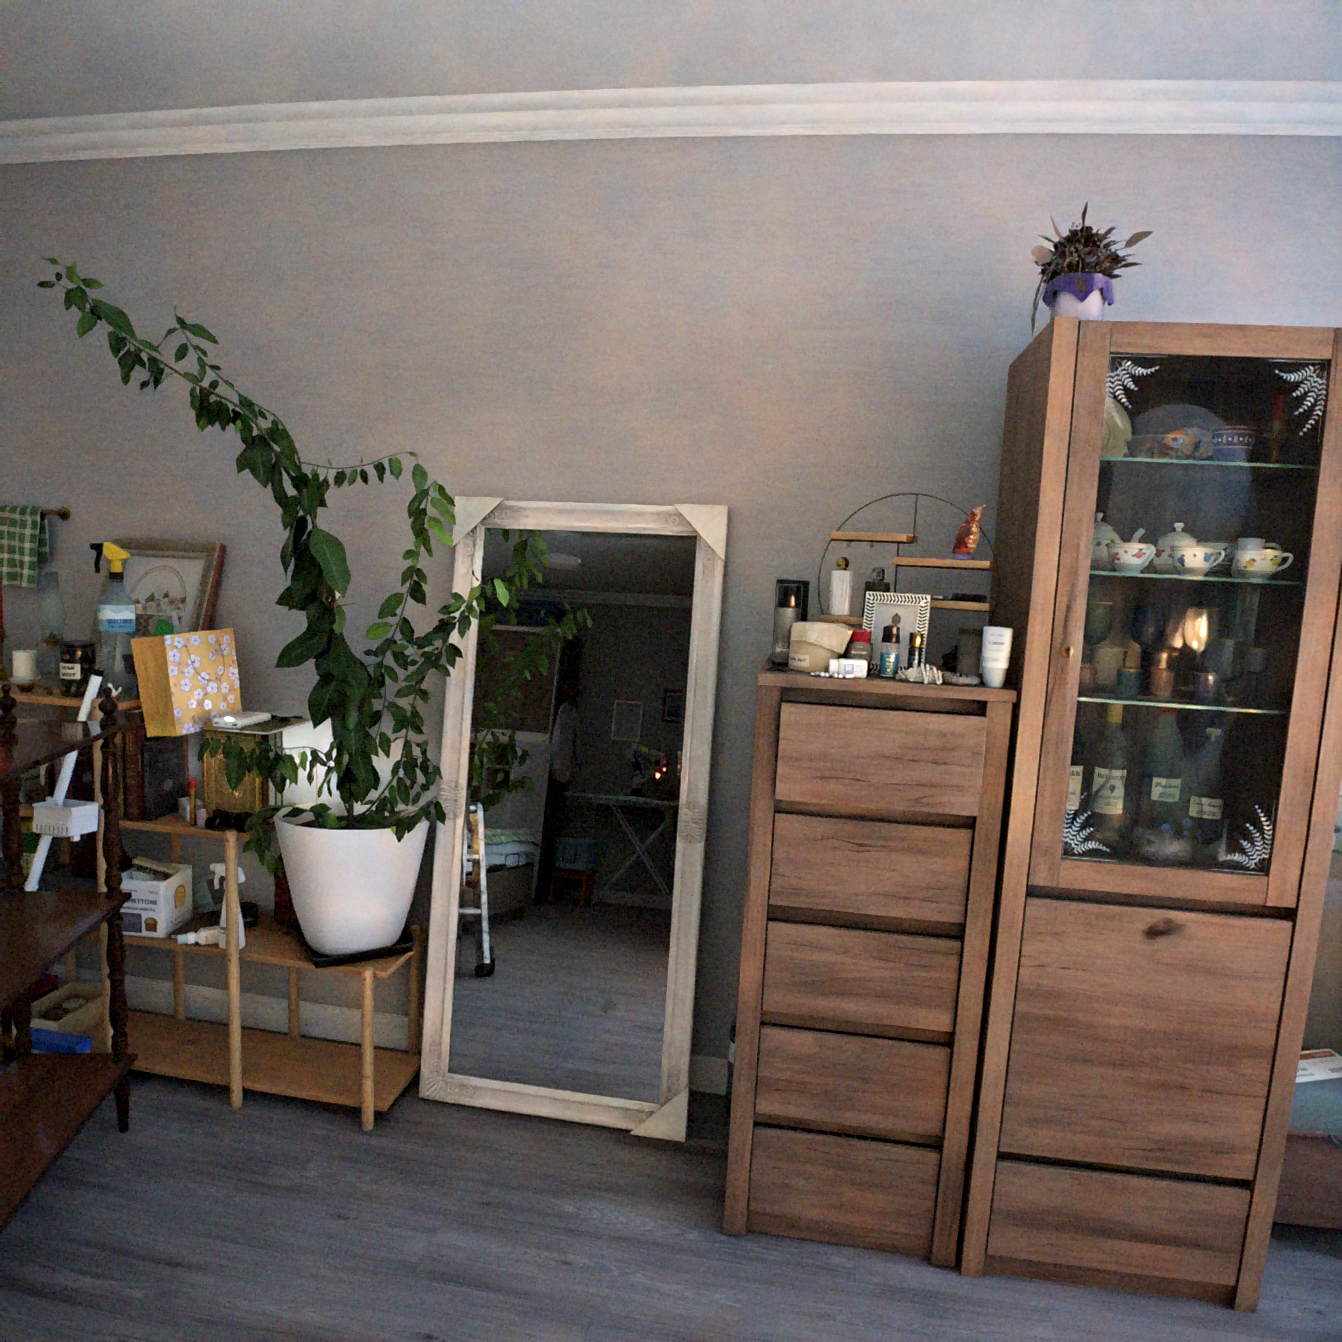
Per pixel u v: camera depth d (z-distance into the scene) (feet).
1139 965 5.994
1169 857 5.915
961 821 6.304
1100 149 7.238
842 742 6.080
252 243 8.438
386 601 7.327
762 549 8.006
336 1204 6.817
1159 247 7.249
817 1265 6.457
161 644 7.660
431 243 8.174
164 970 9.433
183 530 8.858
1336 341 5.415
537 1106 8.048
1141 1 5.920
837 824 6.295
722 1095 8.537
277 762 7.684
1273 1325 6.004
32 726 6.865
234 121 8.140
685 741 7.931
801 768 6.141
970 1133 6.480
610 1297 6.083
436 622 8.548
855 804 6.110
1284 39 6.205
